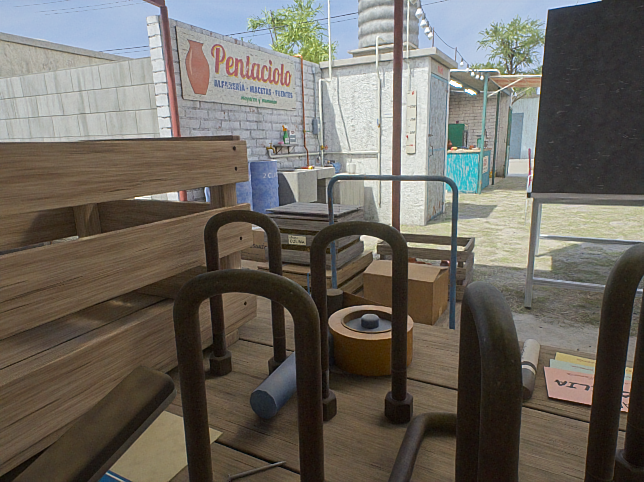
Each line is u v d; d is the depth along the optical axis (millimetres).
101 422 209
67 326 646
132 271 468
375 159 5957
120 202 750
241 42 4527
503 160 12717
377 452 408
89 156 415
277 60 5089
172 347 528
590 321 2723
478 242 4799
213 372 551
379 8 5737
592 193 2618
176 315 273
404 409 444
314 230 2480
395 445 416
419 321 2094
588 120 2550
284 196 4658
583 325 2680
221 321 543
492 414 181
